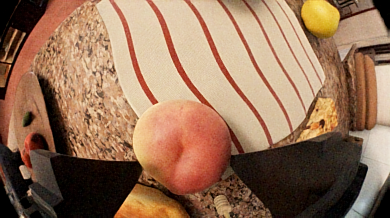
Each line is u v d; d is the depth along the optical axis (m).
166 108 0.081
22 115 0.084
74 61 0.115
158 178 0.076
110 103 0.129
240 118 0.150
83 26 0.111
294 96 0.161
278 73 0.154
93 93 0.124
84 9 0.106
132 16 0.122
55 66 0.107
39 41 0.642
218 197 0.153
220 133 0.079
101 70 0.124
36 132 0.091
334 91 0.185
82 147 0.125
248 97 0.149
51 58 0.103
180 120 0.073
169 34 0.131
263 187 0.057
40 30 0.602
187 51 0.136
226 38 0.140
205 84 0.141
